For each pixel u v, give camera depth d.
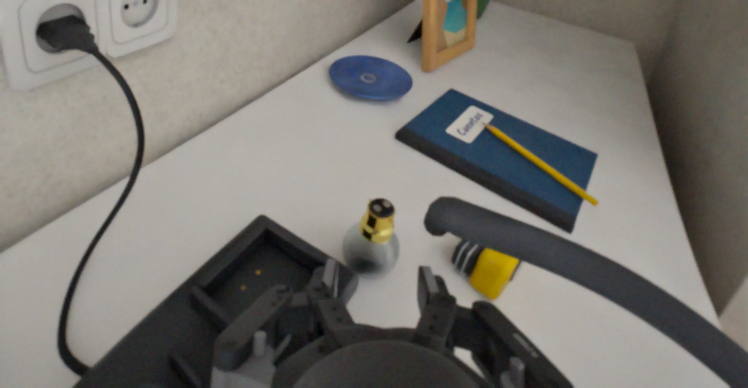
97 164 0.374
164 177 0.398
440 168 0.457
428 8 0.640
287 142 0.473
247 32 0.515
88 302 0.275
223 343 0.152
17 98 0.295
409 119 0.541
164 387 0.214
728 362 0.068
